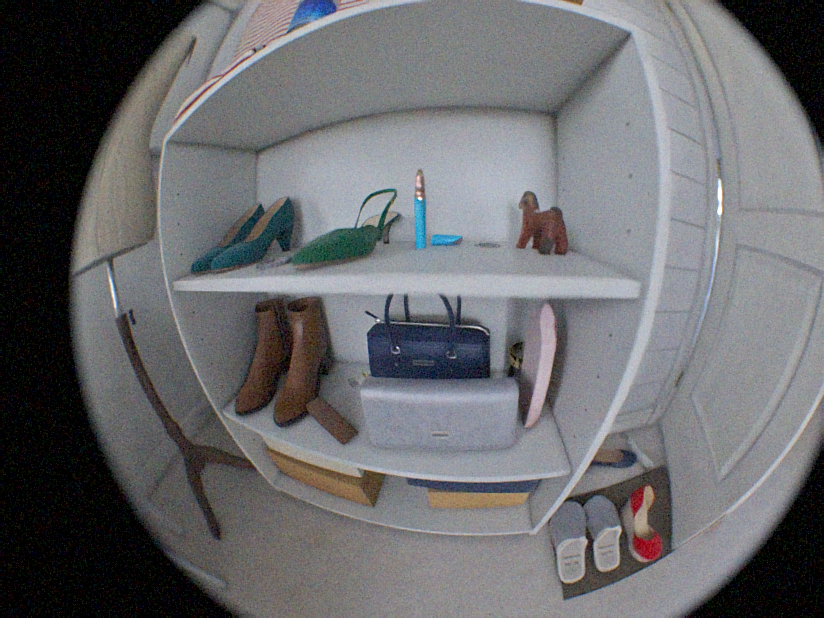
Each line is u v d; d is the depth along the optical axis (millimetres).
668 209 165
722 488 179
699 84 283
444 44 191
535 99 340
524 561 334
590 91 234
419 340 438
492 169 442
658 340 602
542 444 367
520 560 339
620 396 235
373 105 359
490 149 429
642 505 324
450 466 332
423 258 289
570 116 323
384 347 448
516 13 123
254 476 455
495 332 557
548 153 423
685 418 512
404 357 446
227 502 302
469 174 448
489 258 290
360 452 343
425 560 347
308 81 216
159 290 406
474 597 241
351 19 114
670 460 491
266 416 369
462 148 430
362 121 411
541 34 154
